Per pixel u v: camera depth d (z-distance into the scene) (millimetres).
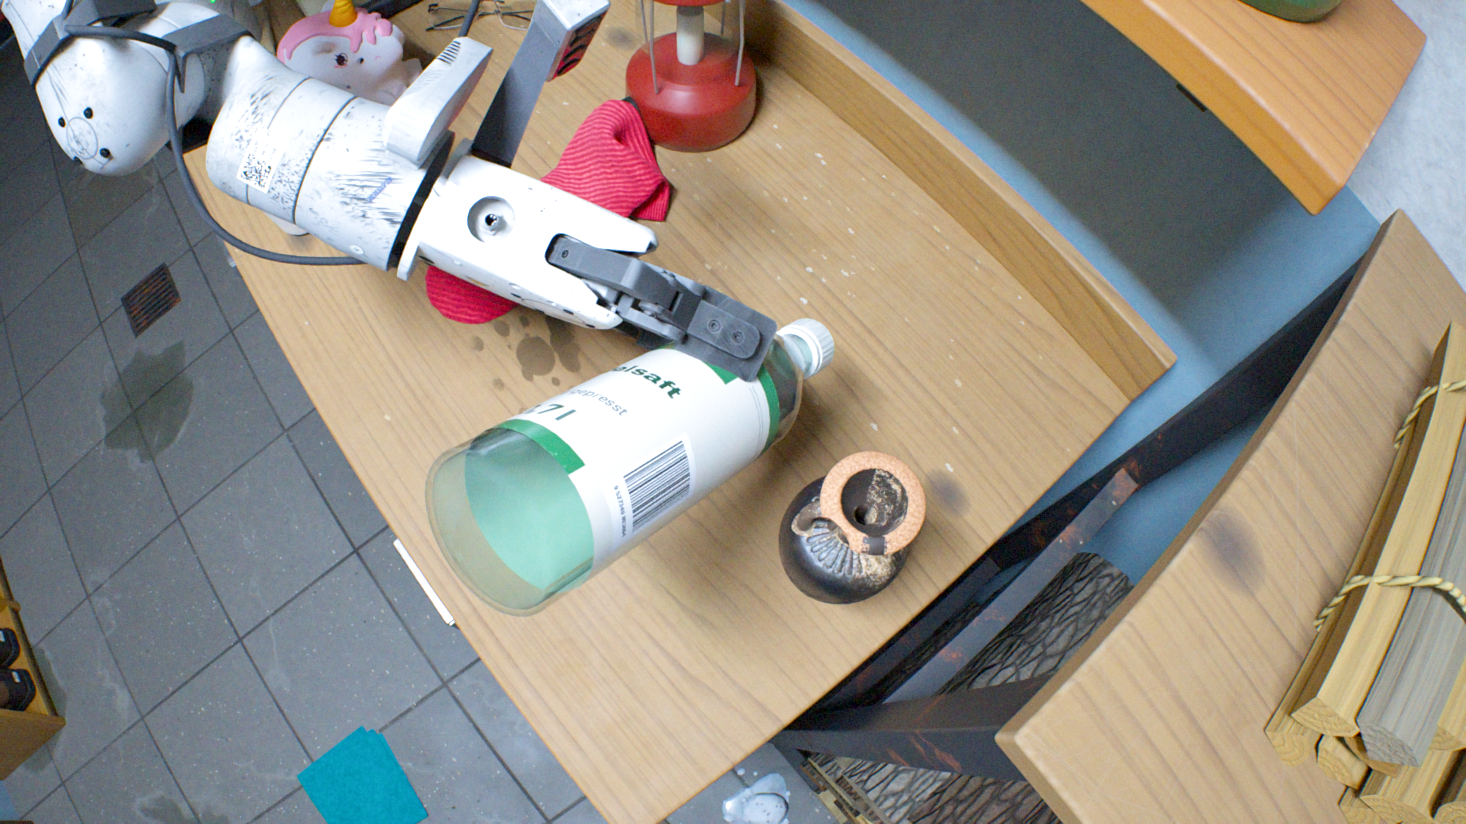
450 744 1331
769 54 729
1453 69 222
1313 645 218
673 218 674
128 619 1406
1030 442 600
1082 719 221
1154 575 242
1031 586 590
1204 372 535
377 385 629
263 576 1437
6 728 1160
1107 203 526
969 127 602
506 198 341
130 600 1420
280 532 1466
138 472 1515
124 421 1557
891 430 606
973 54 542
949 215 672
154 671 1370
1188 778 211
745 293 648
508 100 370
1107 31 423
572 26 341
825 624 559
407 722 1344
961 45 545
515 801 1296
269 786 1299
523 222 344
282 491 1494
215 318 1634
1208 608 230
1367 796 176
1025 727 222
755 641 557
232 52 336
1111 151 490
